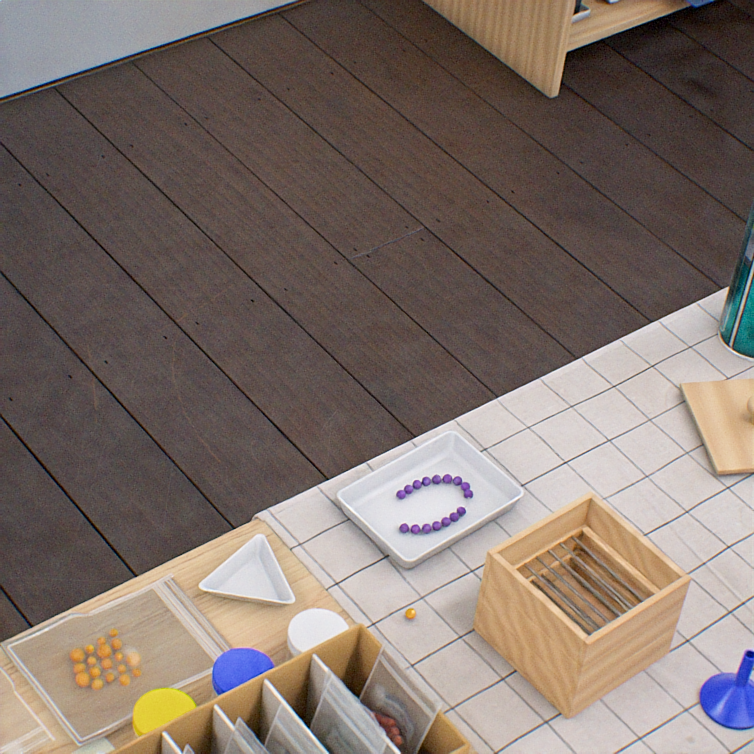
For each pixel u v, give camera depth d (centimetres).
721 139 314.8
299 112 309.3
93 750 125.9
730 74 329.3
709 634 137.9
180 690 130.1
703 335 161.9
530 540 133.0
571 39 314.0
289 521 142.1
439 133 308.7
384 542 139.2
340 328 272.0
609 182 303.3
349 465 252.5
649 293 284.2
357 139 305.4
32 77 304.7
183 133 302.2
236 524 243.0
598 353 158.9
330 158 301.0
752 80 328.7
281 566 139.0
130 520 241.9
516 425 151.8
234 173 295.9
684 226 296.8
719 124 318.0
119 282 274.8
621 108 318.6
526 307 279.2
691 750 130.3
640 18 321.6
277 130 305.1
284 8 330.9
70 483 245.5
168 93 309.7
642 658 133.3
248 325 270.7
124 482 246.5
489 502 145.1
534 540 133.4
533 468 148.5
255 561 138.9
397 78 318.9
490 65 324.3
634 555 133.9
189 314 271.2
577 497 146.7
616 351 159.4
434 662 133.7
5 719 127.0
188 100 308.8
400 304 277.1
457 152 305.4
